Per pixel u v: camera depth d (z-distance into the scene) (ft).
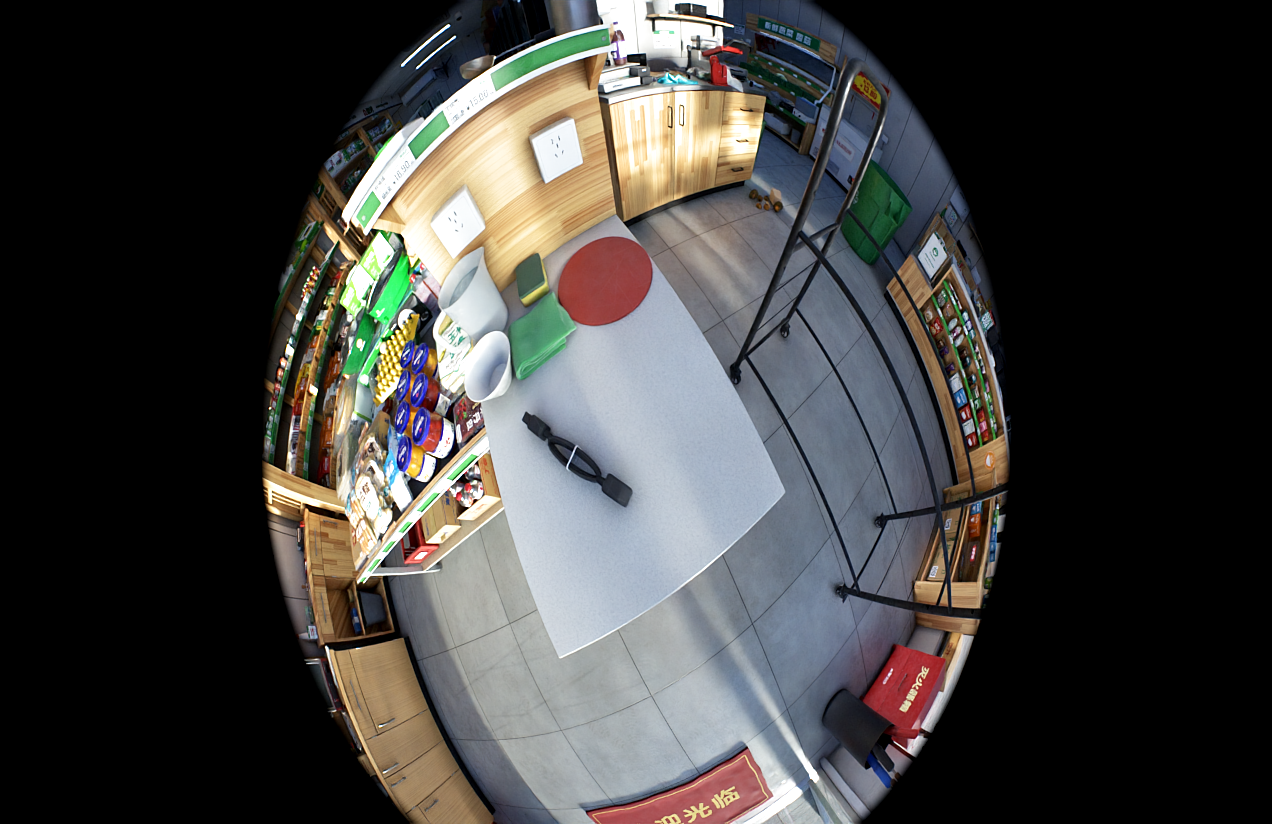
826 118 3.993
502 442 1.293
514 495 1.215
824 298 4.271
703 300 4.440
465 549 3.759
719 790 2.178
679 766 2.498
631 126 3.023
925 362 3.202
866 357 3.839
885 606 2.550
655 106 2.807
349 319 3.669
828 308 4.202
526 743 2.736
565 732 2.828
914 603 1.112
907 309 3.383
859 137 3.174
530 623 3.383
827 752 1.891
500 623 3.398
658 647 3.162
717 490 1.127
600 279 1.468
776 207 4.919
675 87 2.515
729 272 4.570
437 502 3.029
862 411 3.592
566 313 1.402
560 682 3.101
